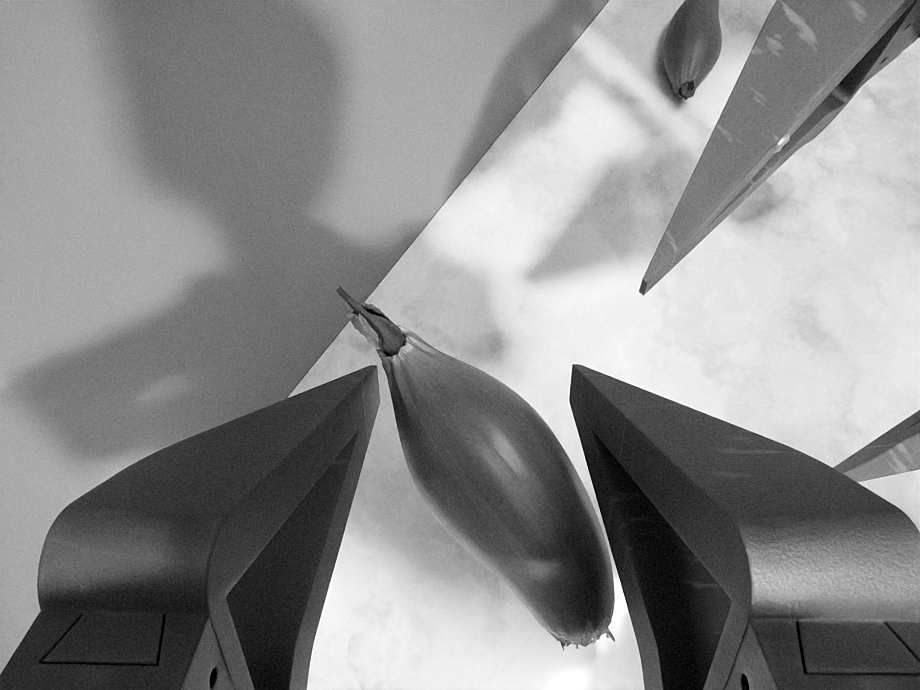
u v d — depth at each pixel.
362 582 0.290
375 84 0.237
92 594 0.071
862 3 0.118
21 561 0.217
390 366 0.139
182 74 0.164
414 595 0.287
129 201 0.172
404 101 0.260
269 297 0.257
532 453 0.126
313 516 0.117
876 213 0.335
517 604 0.283
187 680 0.066
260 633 0.102
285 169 0.220
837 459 0.295
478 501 0.125
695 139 0.357
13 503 0.198
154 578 0.071
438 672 0.276
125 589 0.071
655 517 0.115
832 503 0.074
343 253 0.288
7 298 0.157
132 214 0.175
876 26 0.117
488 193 0.354
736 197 0.143
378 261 0.323
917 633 0.068
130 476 0.084
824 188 0.342
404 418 0.134
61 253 0.163
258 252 0.234
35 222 0.152
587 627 0.129
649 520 0.114
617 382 0.127
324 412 0.111
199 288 0.217
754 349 0.315
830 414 0.302
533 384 0.316
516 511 0.124
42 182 0.148
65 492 0.216
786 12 0.123
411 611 0.284
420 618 0.283
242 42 0.174
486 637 0.279
